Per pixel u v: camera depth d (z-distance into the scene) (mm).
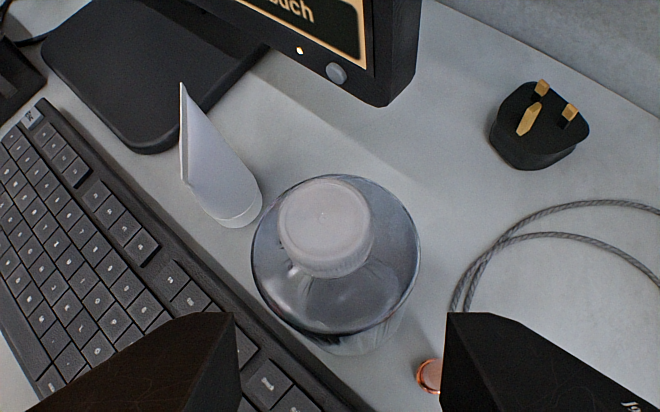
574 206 226
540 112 233
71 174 281
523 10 264
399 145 268
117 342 227
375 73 134
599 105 250
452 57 288
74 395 68
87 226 261
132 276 240
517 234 230
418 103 278
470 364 74
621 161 233
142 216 258
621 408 56
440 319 221
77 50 355
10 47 321
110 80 328
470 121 265
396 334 223
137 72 324
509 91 268
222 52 313
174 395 67
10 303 255
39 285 254
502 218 236
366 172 265
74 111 346
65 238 262
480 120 264
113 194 268
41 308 247
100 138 325
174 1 353
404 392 210
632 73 234
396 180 259
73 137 300
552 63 270
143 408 64
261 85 312
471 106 269
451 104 273
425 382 189
